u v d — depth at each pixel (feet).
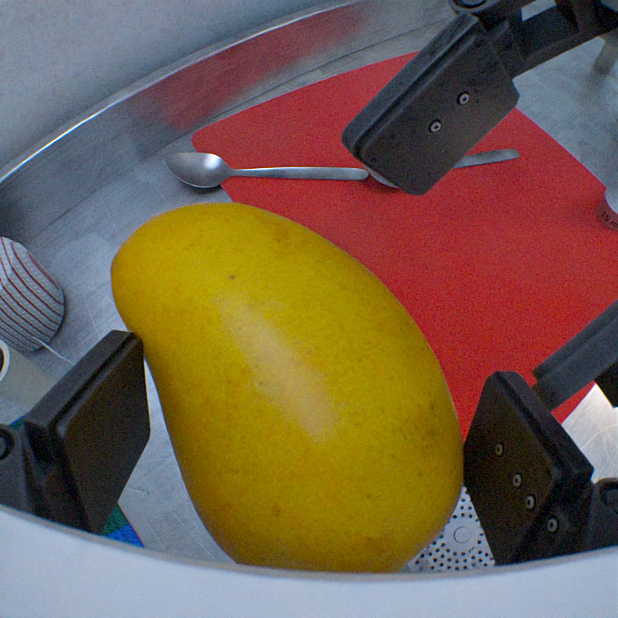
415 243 1.134
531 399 0.264
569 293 1.087
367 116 0.267
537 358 0.991
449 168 0.333
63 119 1.025
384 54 1.604
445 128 0.290
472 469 0.304
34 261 0.857
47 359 0.924
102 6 0.852
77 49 0.896
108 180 1.195
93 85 1.024
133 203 1.169
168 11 1.019
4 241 0.792
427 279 1.083
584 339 0.176
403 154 0.293
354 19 1.435
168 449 0.854
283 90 1.443
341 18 1.386
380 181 1.159
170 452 0.851
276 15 1.318
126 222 1.135
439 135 0.294
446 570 0.727
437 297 1.059
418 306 1.045
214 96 1.277
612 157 1.412
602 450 0.883
